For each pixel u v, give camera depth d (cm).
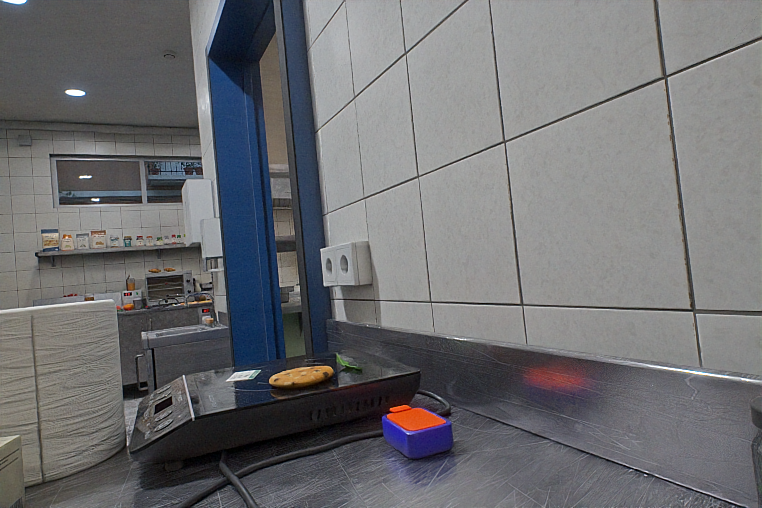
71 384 57.6
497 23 58.3
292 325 283.6
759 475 35.0
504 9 57.1
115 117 530.2
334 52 102.0
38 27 341.5
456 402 67.9
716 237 38.3
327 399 60.1
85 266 528.9
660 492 39.6
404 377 64.5
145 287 547.3
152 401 70.7
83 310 59.6
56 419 56.1
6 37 350.3
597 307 48.7
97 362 60.7
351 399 61.4
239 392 63.2
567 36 49.5
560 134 51.1
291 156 114.7
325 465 52.0
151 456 52.1
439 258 72.7
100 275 534.7
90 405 59.2
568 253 51.3
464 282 67.6
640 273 44.2
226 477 49.7
